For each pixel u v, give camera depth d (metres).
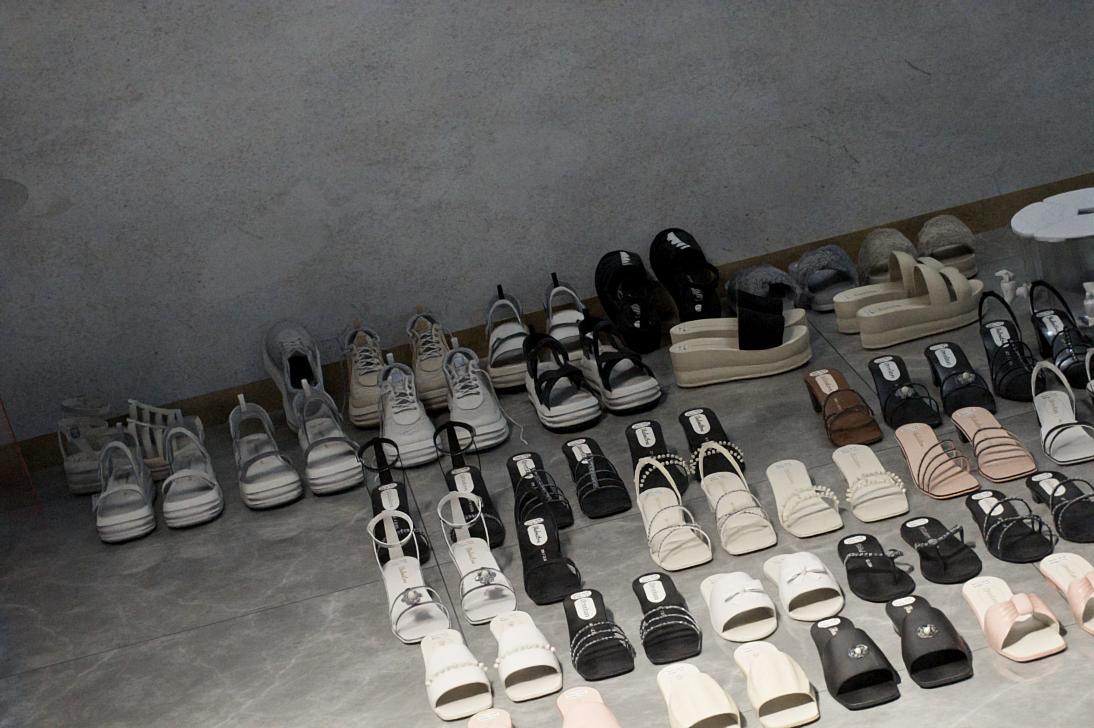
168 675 4.382
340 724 4.085
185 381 5.451
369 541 4.740
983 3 5.508
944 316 5.118
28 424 5.423
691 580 4.313
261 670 4.326
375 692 4.164
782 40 5.460
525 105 5.411
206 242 5.382
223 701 4.246
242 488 5.007
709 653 4.055
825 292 5.383
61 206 5.316
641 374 5.123
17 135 5.264
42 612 4.741
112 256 5.359
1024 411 4.686
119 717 4.269
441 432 5.179
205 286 5.405
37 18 5.210
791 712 3.810
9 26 5.206
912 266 5.207
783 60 5.472
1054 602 3.980
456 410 5.052
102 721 4.268
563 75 5.407
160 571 4.808
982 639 3.917
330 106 5.348
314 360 5.313
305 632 4.430
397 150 5.394
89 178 5.310
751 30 5.444
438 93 5.376
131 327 5.404
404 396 5.096
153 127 5.303
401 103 5.369
